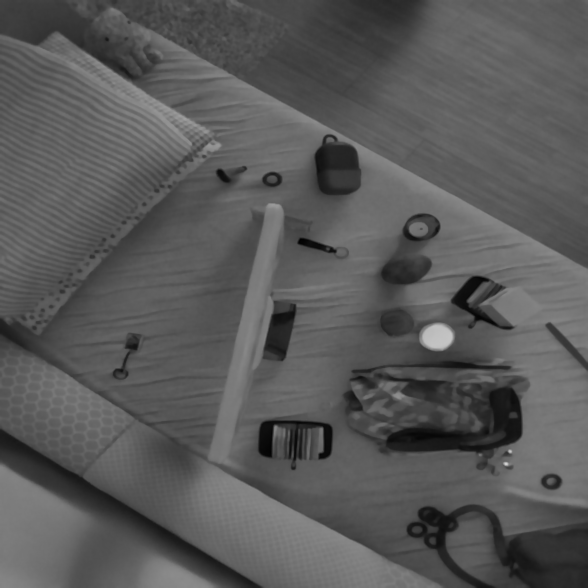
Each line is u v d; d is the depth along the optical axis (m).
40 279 0.831
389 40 1.645
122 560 0.843
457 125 1.635
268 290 0.730
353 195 1.063
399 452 0.987
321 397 1.048
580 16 1.648
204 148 1.015
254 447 1.044
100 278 1.056
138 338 1.047
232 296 1.057
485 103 1.637
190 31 1.637
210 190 1.061
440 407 0.997
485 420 1.023
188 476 0.926
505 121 1.635
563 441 1.045
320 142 1.067
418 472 1.040
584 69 1.642
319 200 1.063
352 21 1.647
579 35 1.646
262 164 1.066
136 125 0.784
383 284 1.058
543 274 1.056
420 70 1.641
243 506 0.925
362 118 1.636
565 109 1.637
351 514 1.038
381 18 1.648
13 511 0.815
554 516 1.039
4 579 0.671
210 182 1.062
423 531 1.029
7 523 0.780
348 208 1.062
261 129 1.068
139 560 0.868
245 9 1.645
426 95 1.638
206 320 1.055
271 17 1.643
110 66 1.036
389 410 0.991
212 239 1.059
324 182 1.004
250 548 0.898
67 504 0.914
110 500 1.006
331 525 1.038
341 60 1.643
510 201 1.626
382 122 1.635
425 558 1.034
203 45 1.638
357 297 1.057
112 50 0.980
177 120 0.898
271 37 1.639
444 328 1.017
